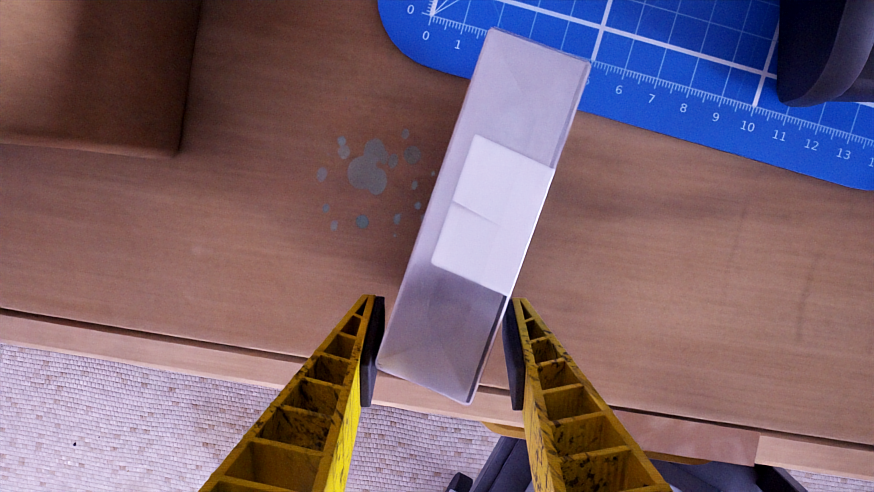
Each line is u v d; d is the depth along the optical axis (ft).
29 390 3.796
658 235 0.734
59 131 0.528
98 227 0.758
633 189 0.731
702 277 0.736
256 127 0.742
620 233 0.736
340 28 0.731
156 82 0.664
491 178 0.438
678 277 0.737
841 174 0.712
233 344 0.763
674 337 0.742
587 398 0.407
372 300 0.528
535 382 0.414
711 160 0.726
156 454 3.795
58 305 0.767
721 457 0.751
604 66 0.714
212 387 3.751
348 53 0.732
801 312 0.734
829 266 0.729
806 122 0.710
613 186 0.732
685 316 0.740
